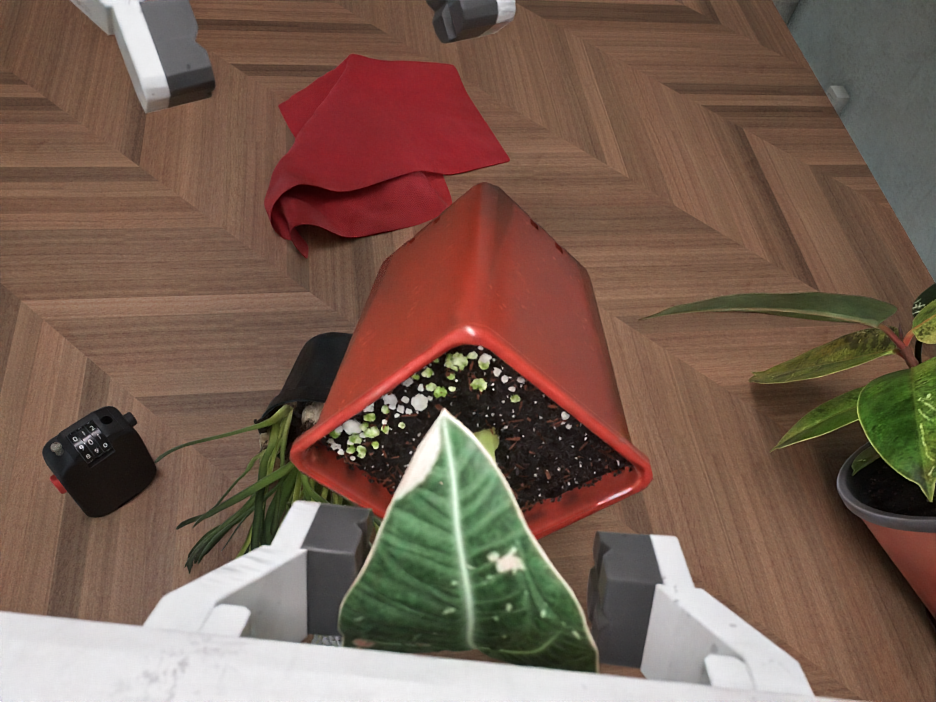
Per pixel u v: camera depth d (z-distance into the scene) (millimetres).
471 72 836
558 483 206
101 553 511
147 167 704
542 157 775
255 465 558
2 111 721
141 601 498
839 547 578
